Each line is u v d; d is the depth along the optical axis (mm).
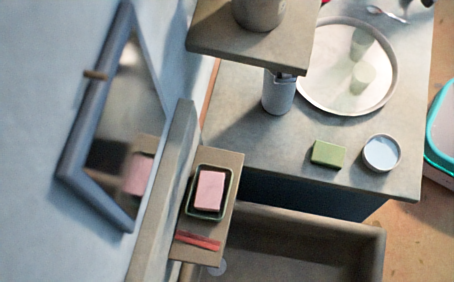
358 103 1229
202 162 939
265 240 1248
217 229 898
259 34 816
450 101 1981
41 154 380
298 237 1264
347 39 1292
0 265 352
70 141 418
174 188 804
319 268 1245
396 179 1176
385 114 1235
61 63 383
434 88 2304
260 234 1251
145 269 720
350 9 1333
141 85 552
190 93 922
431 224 2059
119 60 470
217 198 887
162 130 695
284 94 1063
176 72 775
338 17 1294
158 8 610
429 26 1357
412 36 1335
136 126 565
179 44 757
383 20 1338
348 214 1470
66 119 412
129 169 572
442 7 2486
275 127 1173
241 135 1151
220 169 929
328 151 1149
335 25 1301
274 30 823
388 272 1956
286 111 1165
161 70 683
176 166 784
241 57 802
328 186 1172
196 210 899
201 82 1015
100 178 480
